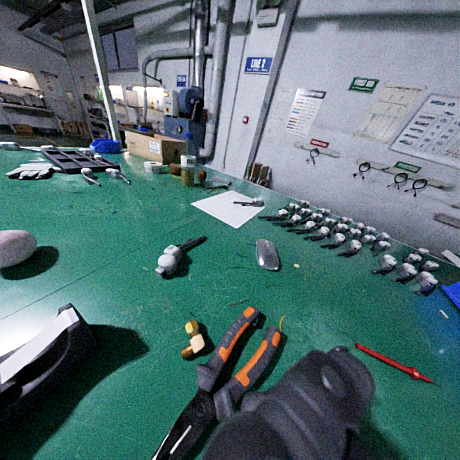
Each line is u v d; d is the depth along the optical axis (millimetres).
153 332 179
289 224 520
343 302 283
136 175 635
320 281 321
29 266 208
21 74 3767
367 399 52
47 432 103
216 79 2164
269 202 696
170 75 2746
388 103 1501
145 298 213
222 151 2946
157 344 170
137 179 598
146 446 109
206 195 601
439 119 1350
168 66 2677
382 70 1414
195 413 122
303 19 1531
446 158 1439
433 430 146
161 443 105
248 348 187
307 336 214
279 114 2129
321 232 495
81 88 4655
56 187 416
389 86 1439
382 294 326
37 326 155
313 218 611
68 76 4520
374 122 1633
